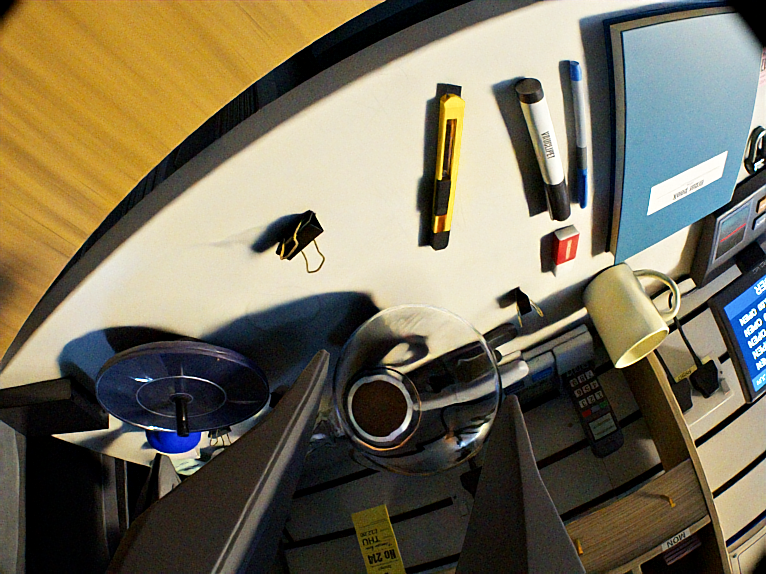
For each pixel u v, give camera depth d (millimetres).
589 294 448
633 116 235
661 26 172
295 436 99
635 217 335
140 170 185
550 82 228
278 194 256
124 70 140
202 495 75
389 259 334
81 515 467
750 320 412
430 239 320
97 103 147
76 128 151
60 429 374
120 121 159
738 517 395
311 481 772
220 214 255
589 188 320
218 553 65
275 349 396
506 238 348
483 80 221
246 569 80
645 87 215
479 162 274
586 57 213
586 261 412
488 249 354
